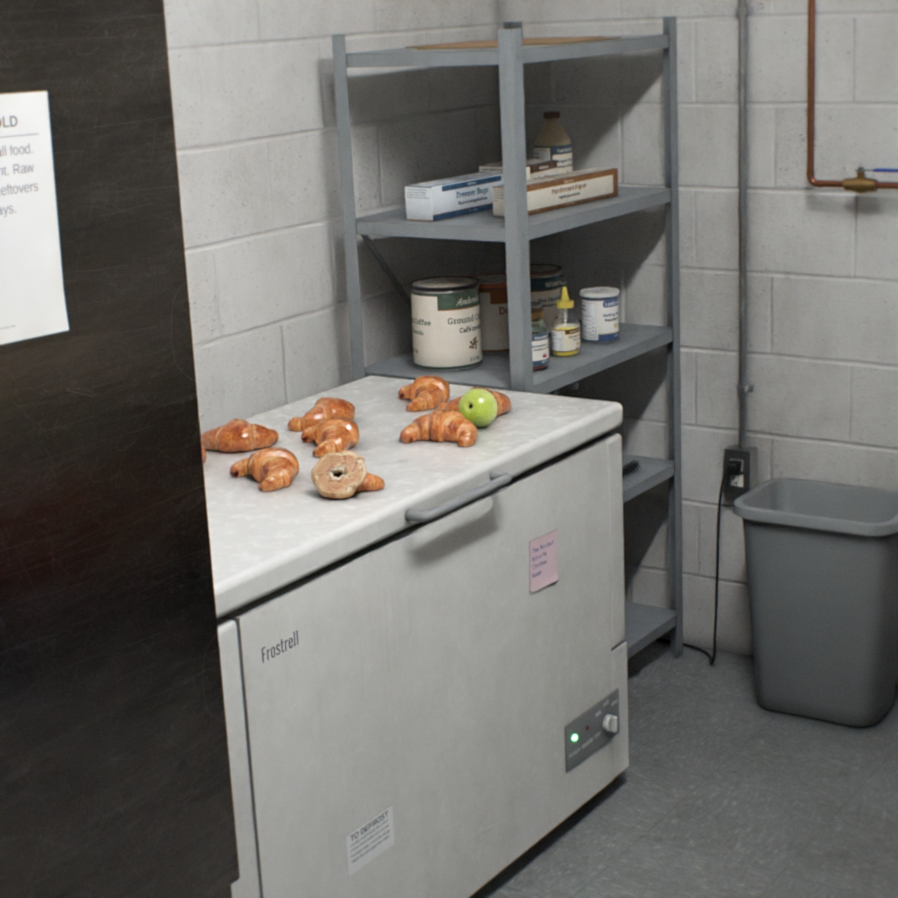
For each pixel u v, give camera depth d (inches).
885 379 153.99
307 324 148.52
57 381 78.69
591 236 167.98
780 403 160.63
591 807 139.54
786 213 155.55
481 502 118.11
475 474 116.84
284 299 145.53
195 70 133.26
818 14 149.17
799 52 151.04
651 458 166.47
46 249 77.16
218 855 92.32
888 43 146.23
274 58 140.87
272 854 102.91
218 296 138.53
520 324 138.01
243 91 138.18
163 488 85.46
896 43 145.83
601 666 135.86
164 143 82.72
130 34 79.99
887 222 150.25
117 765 84.93
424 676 114.62
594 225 167.48
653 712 157.21
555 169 154.95
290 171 144.25
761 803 138.76
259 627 99.43
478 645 119.93
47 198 76.86
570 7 163.06
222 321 139.28
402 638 111.91
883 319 152.69
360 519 106.89
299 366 148.26
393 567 110.13
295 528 105.53
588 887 127.09
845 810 136.85
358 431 123.82
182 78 132.16
